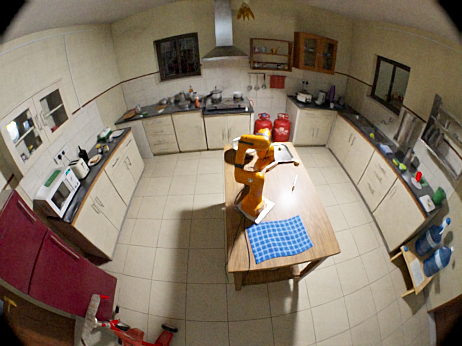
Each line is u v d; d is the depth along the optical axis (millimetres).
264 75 2620
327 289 1295
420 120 1118
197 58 2526
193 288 1425
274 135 3017
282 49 2314
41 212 905
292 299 1288
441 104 676
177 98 2858
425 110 987
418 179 1115
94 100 1809
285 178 1324
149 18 1739
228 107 2583
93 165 1556
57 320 554
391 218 1407
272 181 1306
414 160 1341
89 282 927
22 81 457
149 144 2884
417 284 731
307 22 1902
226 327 1126
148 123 2579
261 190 977
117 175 1901
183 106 2483
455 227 533
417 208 989
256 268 829
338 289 1264
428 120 880
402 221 1207
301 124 2751
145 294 1323
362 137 1961
